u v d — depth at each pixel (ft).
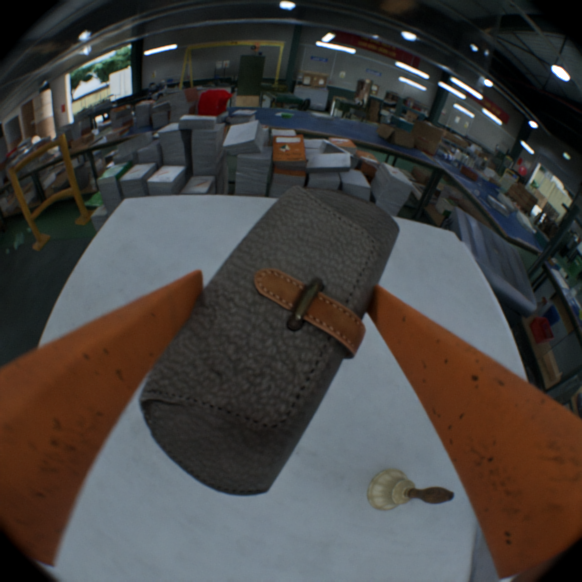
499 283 2.942
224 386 0.265
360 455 1.066
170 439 0.258
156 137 4.382
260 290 0.310
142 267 1.621
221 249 1.845
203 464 0.243
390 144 6.642
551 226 13.861
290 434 0.253
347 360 1.421
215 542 0.653
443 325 1.698
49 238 5.184
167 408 0.264
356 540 0.731
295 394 0.261
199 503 0.788
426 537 0.695
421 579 0.454
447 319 1.744
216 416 0.256
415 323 0.225
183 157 4.277
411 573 0.512
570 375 2.881
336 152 4.369
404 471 1.005
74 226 5.737
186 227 1.963
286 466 0.997
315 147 4.973
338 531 0.772
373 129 8.052
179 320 0.271
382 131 6.816
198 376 0.270
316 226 0.367
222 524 0.735
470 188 5.819
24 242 4.903
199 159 4.382
